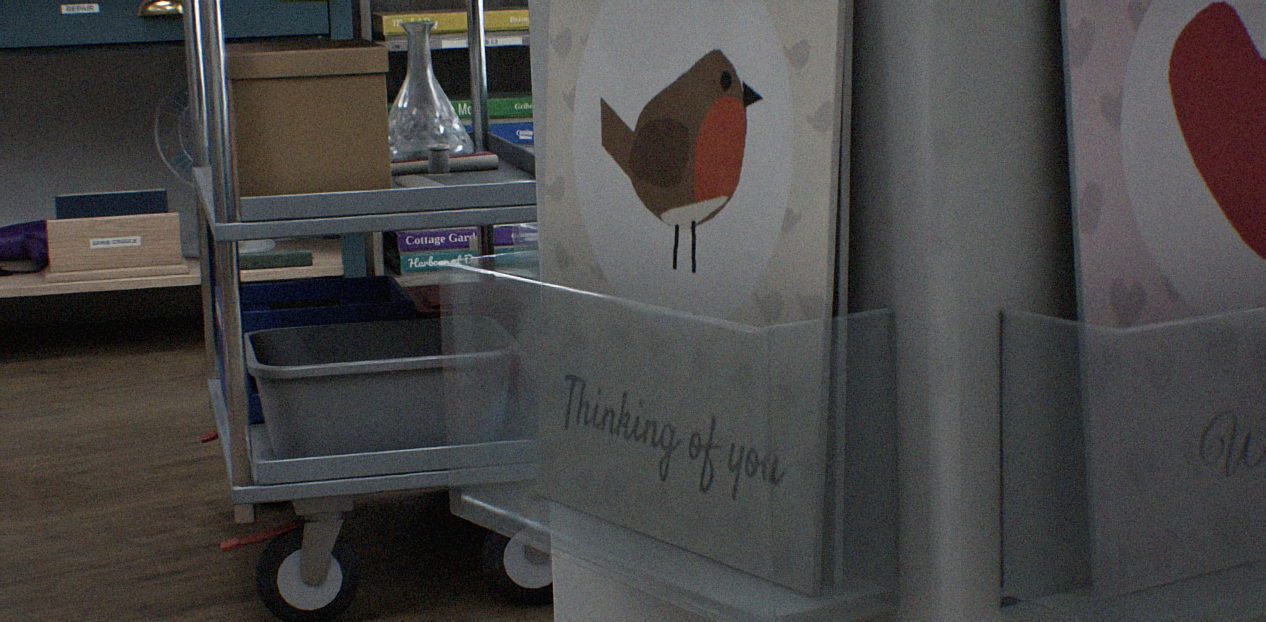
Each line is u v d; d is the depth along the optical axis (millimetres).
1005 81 420
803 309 436
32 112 4898
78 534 3185
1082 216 421
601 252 497
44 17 4371
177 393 4164
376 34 4931
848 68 429
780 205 441
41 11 4368
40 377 4368
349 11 4505
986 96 418
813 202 432
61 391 4222
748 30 447
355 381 2684
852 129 435
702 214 463
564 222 509
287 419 2687
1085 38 419
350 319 2970
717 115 457
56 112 4909
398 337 2953
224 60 2548
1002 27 418
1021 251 428
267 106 2609
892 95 424
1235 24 440
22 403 4123
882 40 424
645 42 478
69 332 4870
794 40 434
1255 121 444
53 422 3947
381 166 2649
